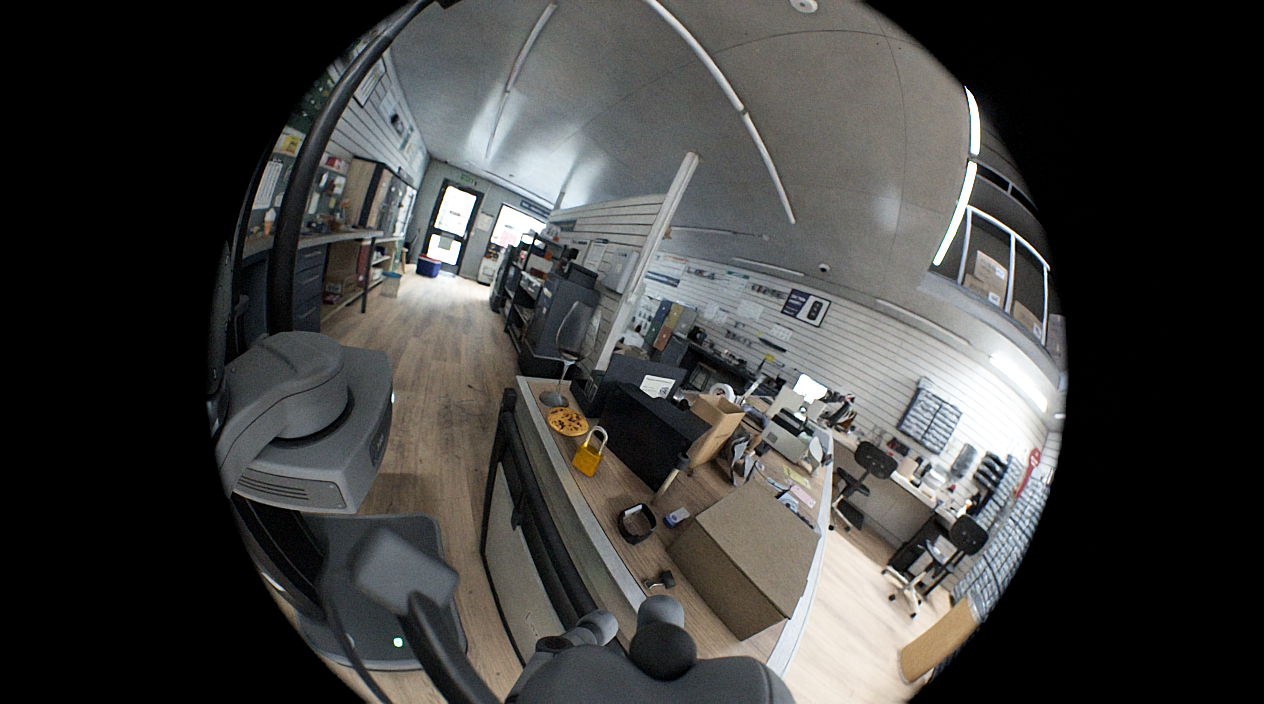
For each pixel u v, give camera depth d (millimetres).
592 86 1081
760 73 622
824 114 663
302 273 543
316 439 134
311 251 568
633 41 648
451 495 848
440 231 4134
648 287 5340
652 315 5129
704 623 188
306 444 120
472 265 4932
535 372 2045
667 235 1849
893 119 422
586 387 534
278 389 86
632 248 1870
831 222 1457
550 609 250
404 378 1295
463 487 916
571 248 2521
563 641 84
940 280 1186
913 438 1808
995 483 788
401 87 894
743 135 1114
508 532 386
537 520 271
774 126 923
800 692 391
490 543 513
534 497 296
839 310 2605
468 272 4951
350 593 213
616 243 2075
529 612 304
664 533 299
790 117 803
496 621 508
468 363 1873
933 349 1727
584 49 746
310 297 673
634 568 233
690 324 4298
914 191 679
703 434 383
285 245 113
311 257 585
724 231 2673
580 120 1527
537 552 363
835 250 1773
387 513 606
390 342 1520
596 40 668
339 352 175
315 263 640
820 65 414
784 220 1823
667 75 849
